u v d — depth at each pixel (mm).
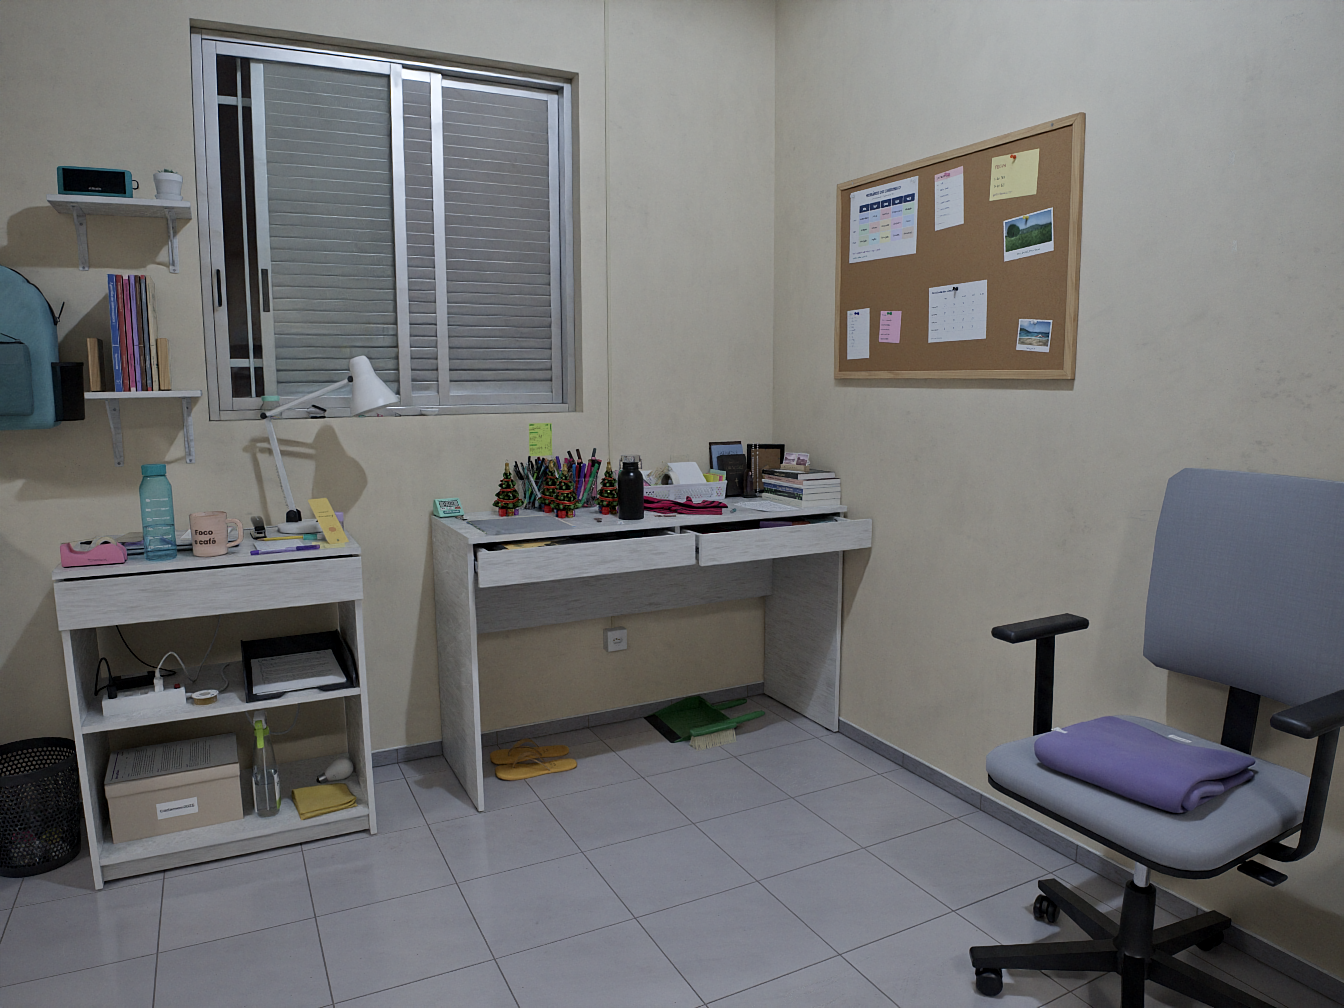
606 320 2836
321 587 2104
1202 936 1691
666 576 2992
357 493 2547
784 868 2108
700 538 2440
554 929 1867
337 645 2482
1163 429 1849
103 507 2250
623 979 1706
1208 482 1700
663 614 3069
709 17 2866
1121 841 1366
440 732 2751
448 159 2655
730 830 2293
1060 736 1557
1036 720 1789
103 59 2119
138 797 2049
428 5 2461
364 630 2605
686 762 2709
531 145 2766
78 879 2011
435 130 2601
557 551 2274
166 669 2304
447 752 2686
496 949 1797
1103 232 1940
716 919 1904
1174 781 1376
